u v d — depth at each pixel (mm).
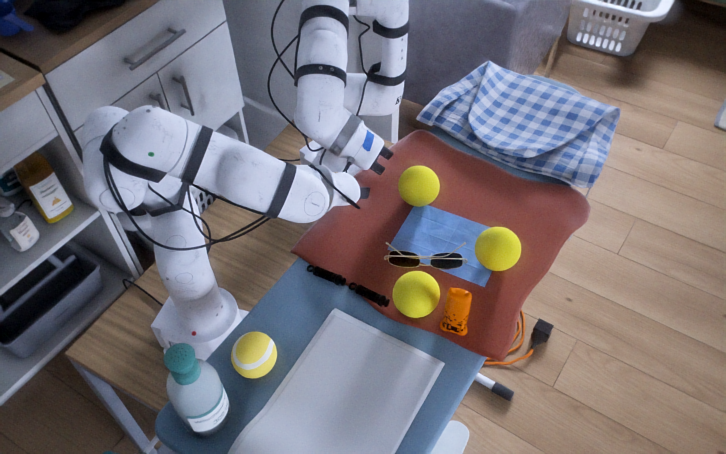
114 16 1629
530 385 1933
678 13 3076
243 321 1034
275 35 2049
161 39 1784
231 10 2089
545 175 1222
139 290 1315
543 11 2072
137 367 1209
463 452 1813
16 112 1506
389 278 1080
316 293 1065
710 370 1960
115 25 1635
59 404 1925
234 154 875
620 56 2894
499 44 1944
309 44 1037
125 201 877
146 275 1338
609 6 2717
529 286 1066
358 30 1845
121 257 2039
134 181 866
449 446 1703
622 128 2611
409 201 1145
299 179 912
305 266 1099
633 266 2195
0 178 1828
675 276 2168
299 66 1047
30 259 1749
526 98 1339
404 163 1247
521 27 1923
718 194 2386
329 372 970
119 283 2094
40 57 1528
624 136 2583
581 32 2891
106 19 1621
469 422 1865
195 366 821
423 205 1152
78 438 1861
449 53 2050
